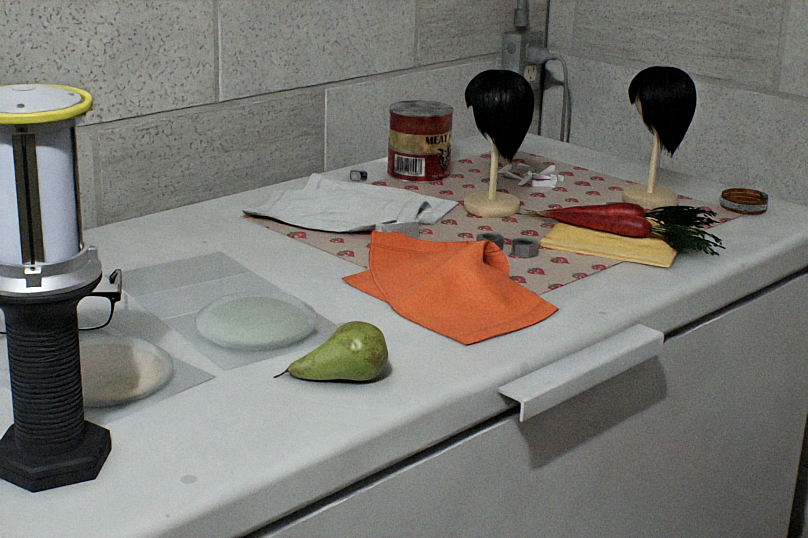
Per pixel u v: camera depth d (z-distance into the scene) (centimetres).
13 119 85.3
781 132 195.3
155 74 166.6
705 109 204.3
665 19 205.8
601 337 130.8
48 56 154.5
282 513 102.5
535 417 126.6
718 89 201.6
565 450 132.6
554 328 128.9
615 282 141.9
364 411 110.2
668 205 167.7
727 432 160.3
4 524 91.6
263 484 99.9
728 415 159.1
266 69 180.0
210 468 100.1
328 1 185.0
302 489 103.3
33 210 89.2
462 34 208.6
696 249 153.4
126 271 140.5
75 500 95.0
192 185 176.3
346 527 109.5
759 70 195.4
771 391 166.6
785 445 175.1
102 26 158.8
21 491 96.0
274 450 103.2
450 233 155.7
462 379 117.1
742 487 168.5
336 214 158.4
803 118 192.0
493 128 157.5
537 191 173.7
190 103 172.0
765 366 163.1
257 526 100.8
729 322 152.0
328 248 149.2
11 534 90.4
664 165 212.7
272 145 185.0
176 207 175.3
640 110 165.0
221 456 102.0
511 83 156.5
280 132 185.4
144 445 103.3
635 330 133.8
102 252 146.0
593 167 186.6
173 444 103.6
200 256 145.7
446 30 205.5
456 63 209.8
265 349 121.9
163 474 99.0
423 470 115.4
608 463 140.1
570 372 123.4
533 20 221.1
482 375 118.4
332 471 105.4
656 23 207.2
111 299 124.0
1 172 88.5
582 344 128.5
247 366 118.1
